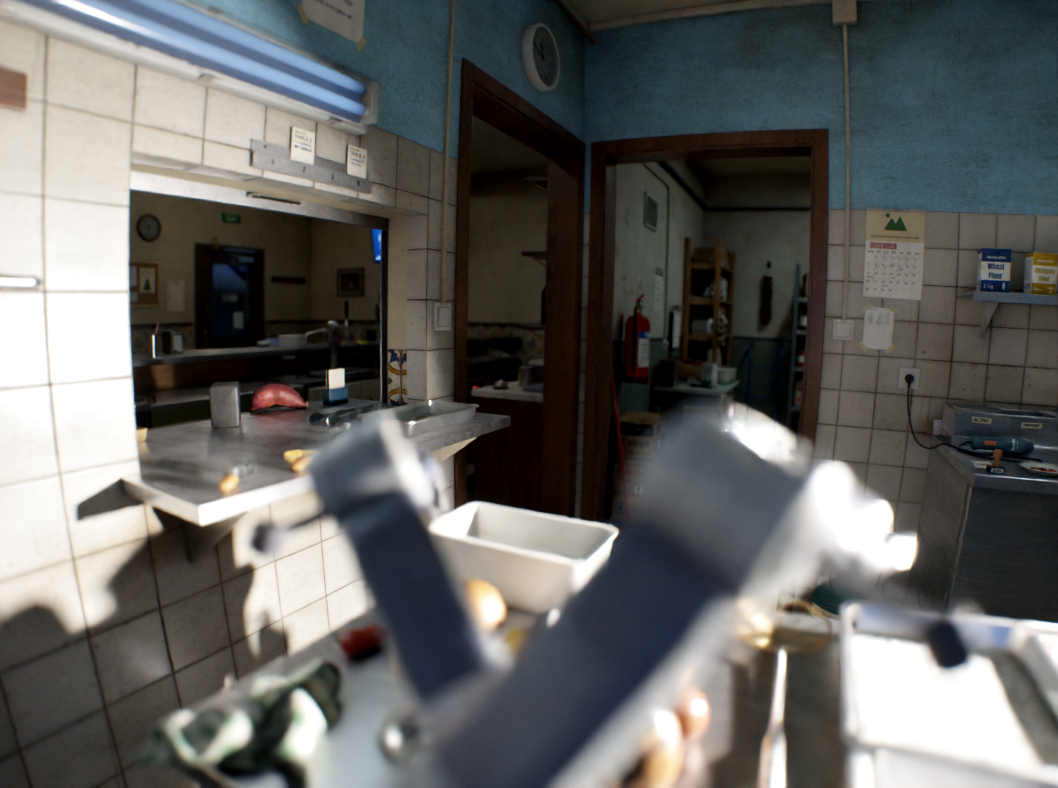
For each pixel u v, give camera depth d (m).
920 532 2.129
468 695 0.220
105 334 0.860
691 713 0.498
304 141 1.204
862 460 2.276
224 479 0.872
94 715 0.844
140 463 0.997
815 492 0.196
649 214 3.681
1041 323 1.900
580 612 0.213
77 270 0.804
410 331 1.734
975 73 1.886
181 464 1.010
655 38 2.435
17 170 0.699
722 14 2.288
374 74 1.382
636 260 3.547
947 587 1.636
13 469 0.733
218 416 1.345
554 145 2.459
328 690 0.539
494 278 6.691
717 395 3.904
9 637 0.725
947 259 2.037
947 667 0.195
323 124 1.245
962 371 2.059
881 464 2.242
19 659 0.737
